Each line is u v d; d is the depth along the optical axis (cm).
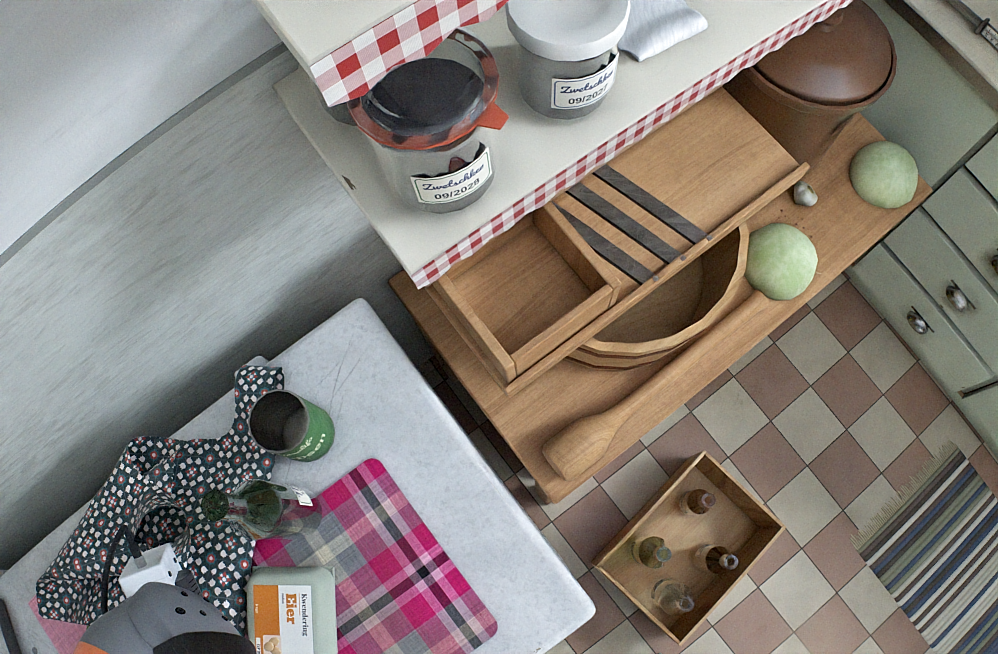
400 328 139.1
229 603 73.8
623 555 161.1
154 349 85.3
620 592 159.4
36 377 71.2
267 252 86.1
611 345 92.6
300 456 79.4
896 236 146.8
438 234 58.2
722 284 100.0
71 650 76.7
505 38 63.9
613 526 163.8
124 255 67.4
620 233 94.8
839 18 90.4
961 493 163.4
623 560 160.8
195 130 60.9
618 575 159.8
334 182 83.7
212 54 55.0
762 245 111.2
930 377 172.9
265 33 57.3
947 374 159.2
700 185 96.8
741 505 160.2
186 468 83.5
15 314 61.1
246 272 86.4
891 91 121.3
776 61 93.5
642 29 63.0
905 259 148.7
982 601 155.2
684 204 95.9
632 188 96.6
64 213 56.6
